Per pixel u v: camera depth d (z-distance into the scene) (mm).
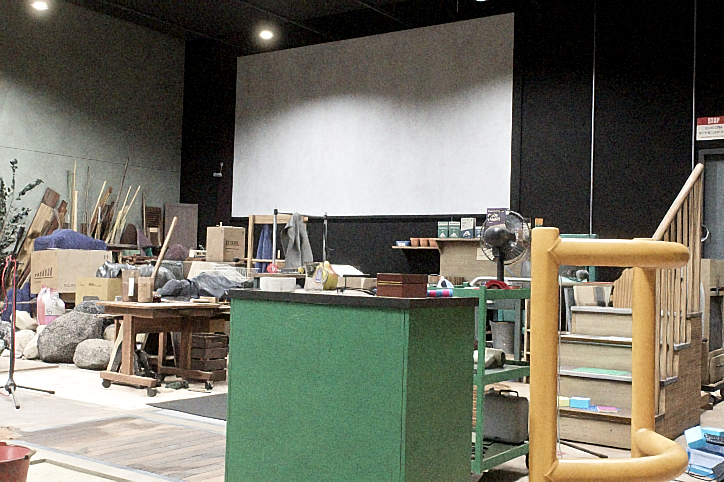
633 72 9347
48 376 6628
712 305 6327
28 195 11139
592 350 5189
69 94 11653
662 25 9188
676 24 9102
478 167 10367
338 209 11577
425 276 2652
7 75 10882
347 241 11500
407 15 11108
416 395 2495
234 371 2846
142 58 12708
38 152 11259
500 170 10194
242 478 2802
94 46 11991
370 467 2511
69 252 9453
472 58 10486
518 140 10065
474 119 10430
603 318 5442
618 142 9408
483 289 3472
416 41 10973
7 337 8103
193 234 13100
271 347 2756
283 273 8206
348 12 11673
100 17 12074
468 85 10501
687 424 5068
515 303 7168
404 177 10982
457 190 10521
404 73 11057
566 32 9821
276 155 12273
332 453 2594
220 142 12913
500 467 4017
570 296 6925
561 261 2440
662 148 9127
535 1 10065
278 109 12292
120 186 11967
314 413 2642
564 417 4693
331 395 2607
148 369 6256
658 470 2451
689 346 5100
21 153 11052
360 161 11400
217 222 12871
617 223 9372
